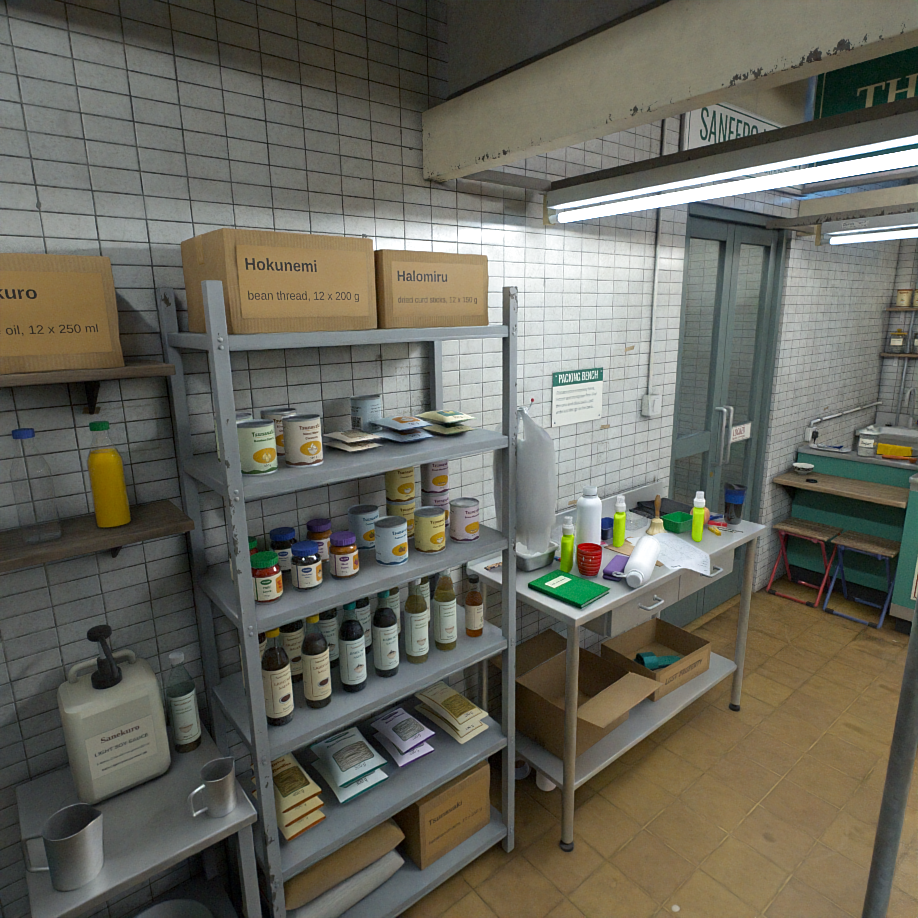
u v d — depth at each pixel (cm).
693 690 246.2
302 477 130.2
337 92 158.4
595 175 190.0
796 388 366.3
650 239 252.0
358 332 132.8
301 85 152.3
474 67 166.0
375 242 172.6
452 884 188.4
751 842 201.5
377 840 170.7
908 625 325.9
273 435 131.4
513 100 147.2
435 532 162.3
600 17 133.9
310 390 167.8
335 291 132.1
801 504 383.9
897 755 76.8
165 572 151.5
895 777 77.3
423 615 165.8
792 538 391.6
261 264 120.9
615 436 259.9
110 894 112.9
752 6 102.9
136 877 115.5
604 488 261.2
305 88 153.0
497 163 161.0
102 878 114.7
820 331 374.2
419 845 180.2
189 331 140.0
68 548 118.3
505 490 171.6
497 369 210.4
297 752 185.2
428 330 144.4
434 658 171.6
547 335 223.1
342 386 173.8
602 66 126.9
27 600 133.9
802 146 139.8
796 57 99.0
